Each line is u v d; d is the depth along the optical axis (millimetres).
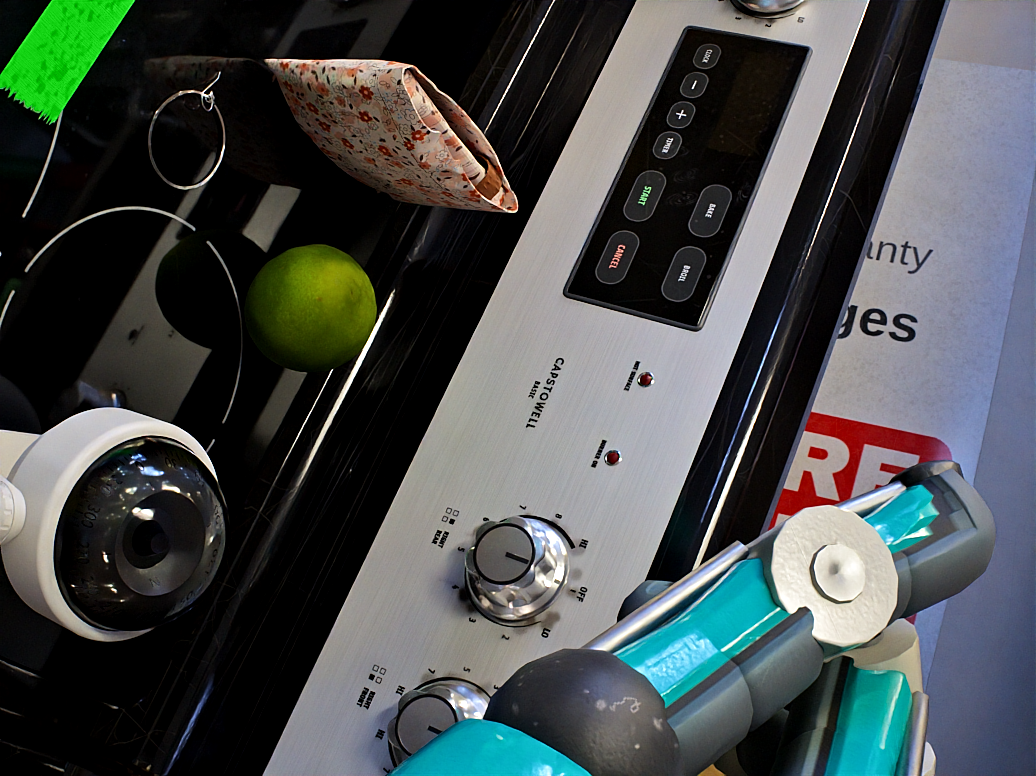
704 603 84
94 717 600
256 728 634
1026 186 1414
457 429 641
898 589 88
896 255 1423
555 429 626
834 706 89
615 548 588
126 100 546
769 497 621
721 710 79
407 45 710
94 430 473
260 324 605
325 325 598
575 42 794
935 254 1409
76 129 526
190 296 606
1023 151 1437
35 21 495
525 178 751
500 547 571
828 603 84
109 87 536
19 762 562
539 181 746
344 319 604
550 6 813
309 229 672
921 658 1207
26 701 560
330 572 665
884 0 696
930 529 91
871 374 1364
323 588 661
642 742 75
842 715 89
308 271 600
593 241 670
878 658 96
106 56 531
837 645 83
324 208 679
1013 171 1428
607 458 609
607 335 642
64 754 596
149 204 571
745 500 597
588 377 634
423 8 715
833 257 642
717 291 636
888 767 85
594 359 638
